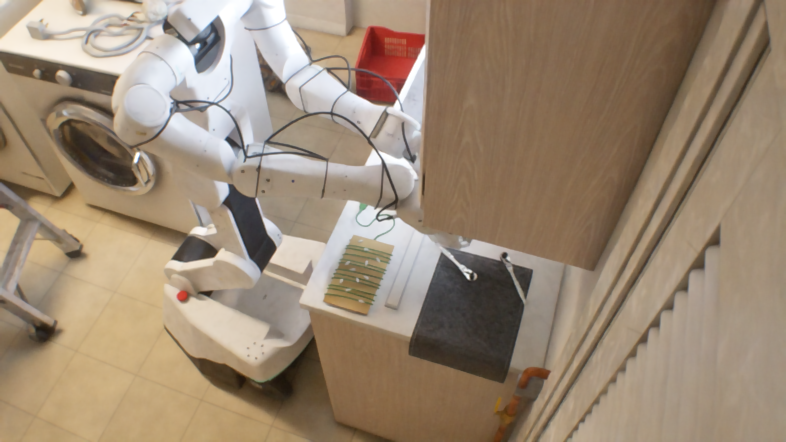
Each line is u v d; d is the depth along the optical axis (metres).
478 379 1.589
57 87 2.220
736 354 0.362
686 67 0.710
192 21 1.207
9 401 2.337
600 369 0.782
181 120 1.230
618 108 0.792
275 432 2.281
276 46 1.496
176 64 1.242
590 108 0.807
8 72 2.239
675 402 0.477
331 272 1.634
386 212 1.752
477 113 0.882
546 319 1.546
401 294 1.583
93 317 2.570
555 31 0.735
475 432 1.907
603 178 0.898
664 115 0.775
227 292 2.300
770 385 0.305
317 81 1.515
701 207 0.522
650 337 0.596
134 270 2.713
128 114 1.146
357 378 1.867
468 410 1.780
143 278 2.688
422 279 1.619
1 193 2.376
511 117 0.867
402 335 1.528
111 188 2.587
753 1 0.445
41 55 2.097
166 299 2.237
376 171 1.323
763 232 0.369
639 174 0.876
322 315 1.593
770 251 0.351
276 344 2.096
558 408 1.051
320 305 1.575
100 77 2.074
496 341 1.507
